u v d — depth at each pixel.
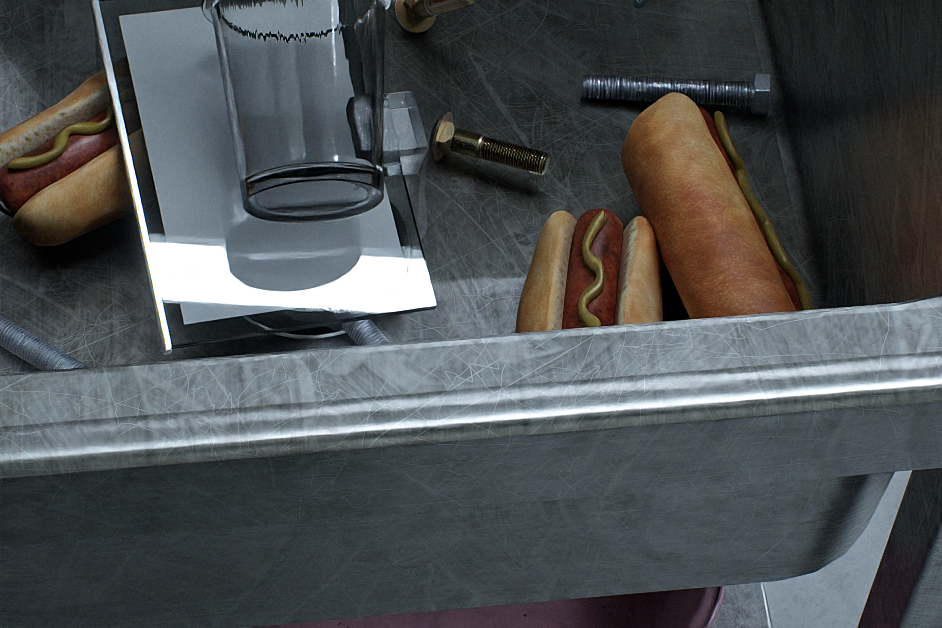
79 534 0.756
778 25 1.088
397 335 1.014
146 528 0.757
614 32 1.112
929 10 0.862
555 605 1.379
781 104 1.084
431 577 0.909
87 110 1.030
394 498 0.757
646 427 0.735
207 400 0.735
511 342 0.749
